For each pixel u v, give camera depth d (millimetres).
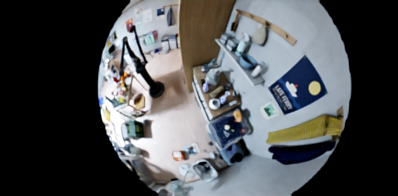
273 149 524
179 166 733
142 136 711
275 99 562
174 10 1381
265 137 739
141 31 1127
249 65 573
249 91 827
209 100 877
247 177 505
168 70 1825
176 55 2238
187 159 886
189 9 430
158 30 1619
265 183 268
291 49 345
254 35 495
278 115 557
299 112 377
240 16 575
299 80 354
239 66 616
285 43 366
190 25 584
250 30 563
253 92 778
